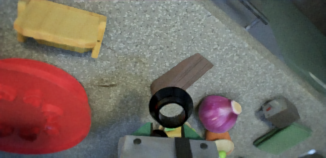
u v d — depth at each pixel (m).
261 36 0.696
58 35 0.351
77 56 0.492
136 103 0.583
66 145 0.670
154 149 0.232
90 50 0.483
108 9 0.430
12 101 0.543
